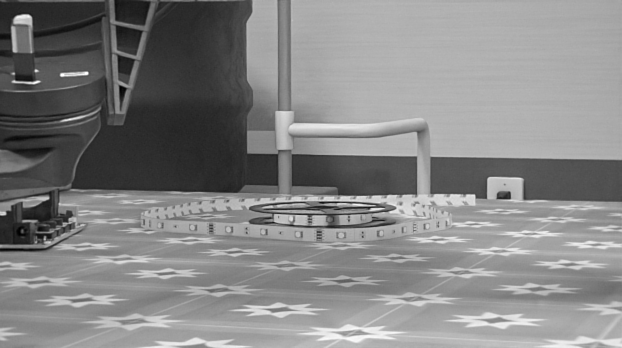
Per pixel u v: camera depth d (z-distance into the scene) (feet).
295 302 2.067
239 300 2.086
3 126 1.545
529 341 1.772
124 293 2.153
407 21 11.343
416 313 1.973
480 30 11.175
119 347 1.743
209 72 9.440
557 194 11.067
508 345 1.748
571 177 11.027
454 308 2.013
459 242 2.754
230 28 9.661
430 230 2.920
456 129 11.278
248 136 11.796
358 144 11.522
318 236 2.767
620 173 10.915
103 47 1.623
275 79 11.698
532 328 1.859
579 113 10.987
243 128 9.969
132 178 9.037
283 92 9.550
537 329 1.852
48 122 1.537
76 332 1.841
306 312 1.984
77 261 2.505
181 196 3.730
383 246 2.697
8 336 1.815
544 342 1.766
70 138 1.562
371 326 1.877
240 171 9.896
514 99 11.128
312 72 11.601
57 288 2.203
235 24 9.752
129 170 9.025
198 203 3.312
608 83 10.909
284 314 1.969
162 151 9.155
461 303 2.054
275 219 3.083
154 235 2.882
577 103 10.987
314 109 11.614
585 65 10.952
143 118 9.043
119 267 2.429
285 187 9.588
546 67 11.041
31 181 1.557
